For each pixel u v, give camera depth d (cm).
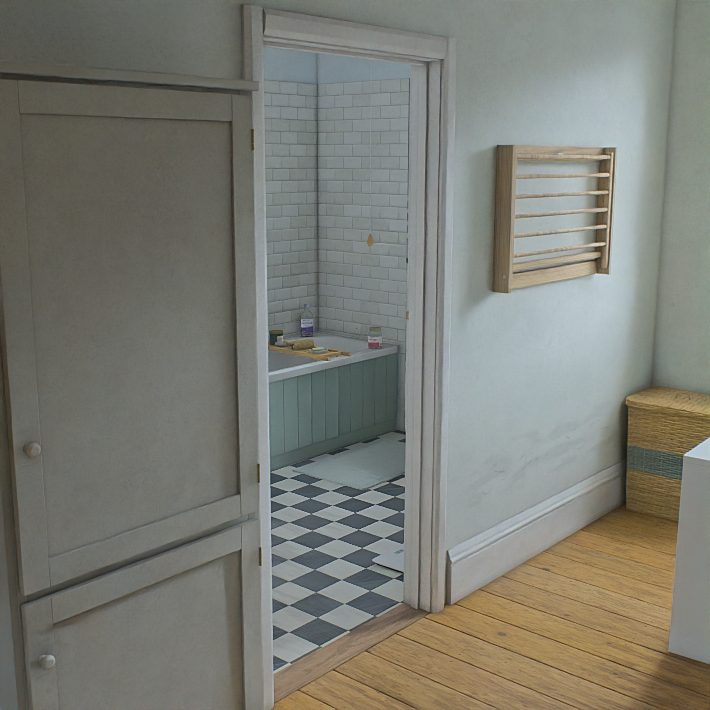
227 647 242.0
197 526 227.7
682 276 471.4
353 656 330.4
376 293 601.8
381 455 553.5
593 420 446.0
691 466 318.4
